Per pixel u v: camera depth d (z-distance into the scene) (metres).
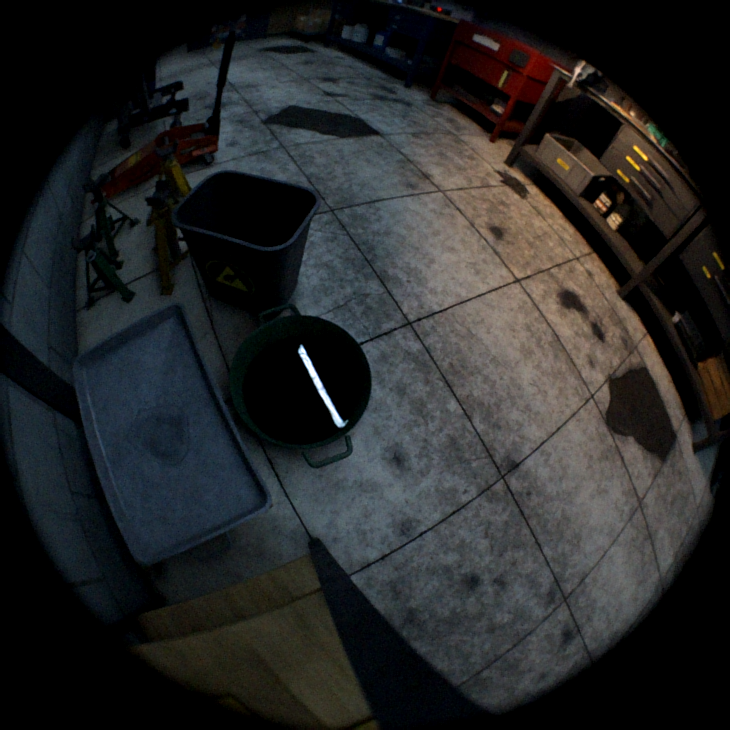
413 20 1.630
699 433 1.357
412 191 1.499
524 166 1.954
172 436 0.752
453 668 0.716
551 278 1.460
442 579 0.853
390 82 2.256
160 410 0.770
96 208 0.902
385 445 0.993
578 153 1.736
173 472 0.718
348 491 0.919
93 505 0.624
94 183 0.810
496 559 0.901
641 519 1.040
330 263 1.219
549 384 1.201
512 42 1.255
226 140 1.471
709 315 1.402
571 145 1.721
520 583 0.873
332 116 1.742
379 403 1.042
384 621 0.175
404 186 1.505
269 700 0.244
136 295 1.018
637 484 1.107
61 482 0.512
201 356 0.809
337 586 0.307
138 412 0.752
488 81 1.684
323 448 0.955
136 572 0.649
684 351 1.285
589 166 1.723
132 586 0.579
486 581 0.865
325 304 1.144
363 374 0.983
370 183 1.466
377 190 1.451
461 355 1.168
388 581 0.828
